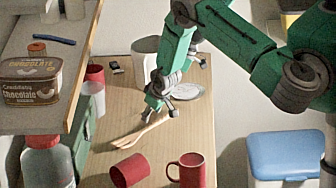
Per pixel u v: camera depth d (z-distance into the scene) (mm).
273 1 2986
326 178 2235
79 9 2417
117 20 3049
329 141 2186
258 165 2974
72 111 1938
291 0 2812
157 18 3039
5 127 1887
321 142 3084
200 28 2003
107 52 3120
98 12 2464
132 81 2900
